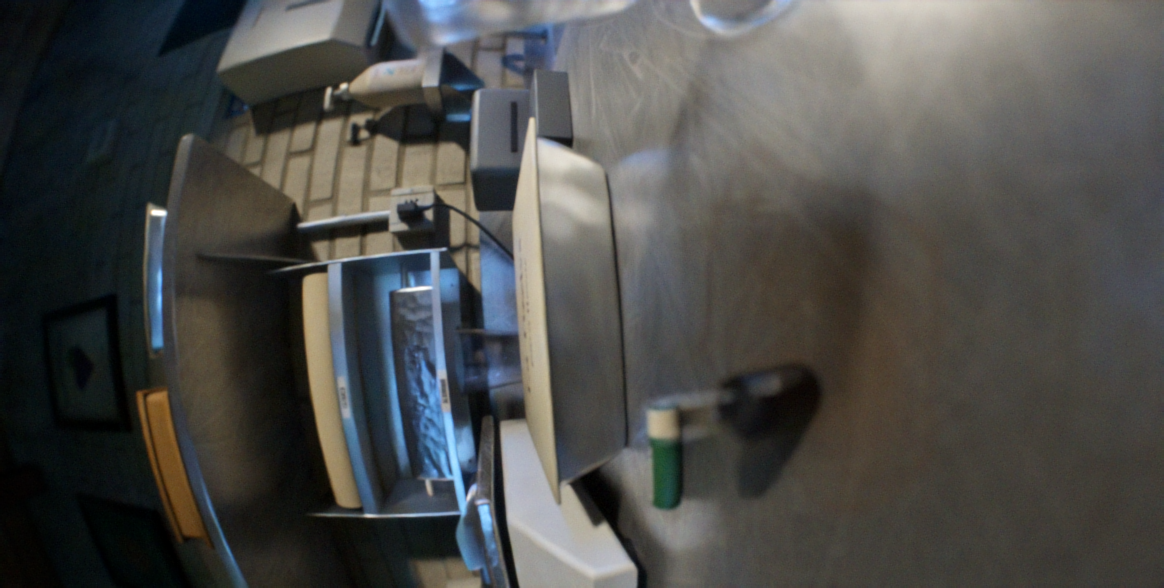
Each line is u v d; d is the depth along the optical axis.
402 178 0.478
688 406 0.122
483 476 0.252
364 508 0.367
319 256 0.445
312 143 0.418
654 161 0.128
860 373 0.050
